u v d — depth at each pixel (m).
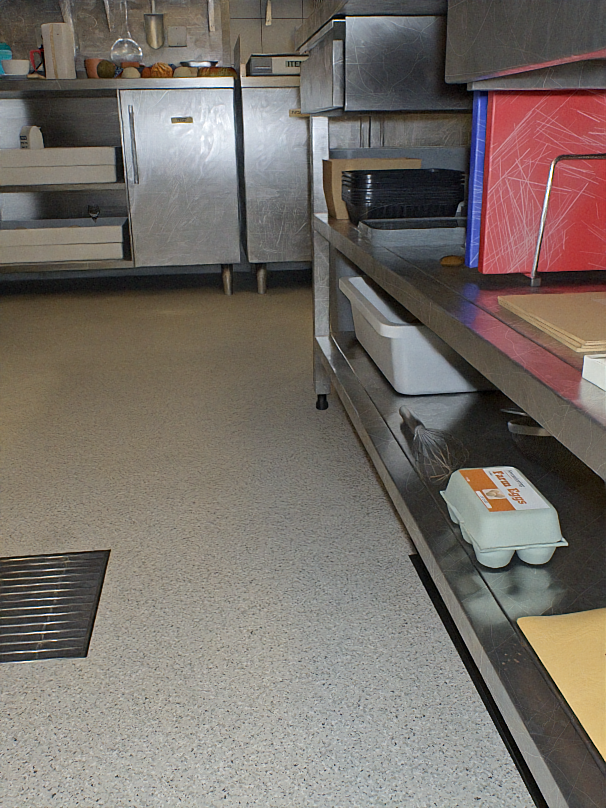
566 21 0.452
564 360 0.643
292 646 1.085
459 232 1.447
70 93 3.298
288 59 3.215
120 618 1.162
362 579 1.244
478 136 0.951
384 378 1.592
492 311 0.817
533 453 1.162
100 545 1.371
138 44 3.639
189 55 3.679
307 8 3.670
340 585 1.229
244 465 1.681
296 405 2.043
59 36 2.991
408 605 1.174
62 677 1.037
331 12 1.249
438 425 1.333
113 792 0.849
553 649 0.697
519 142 0.907
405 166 1.669
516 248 0.949
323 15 1.330
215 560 1.311
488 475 0.972
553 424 0.571
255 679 1.022
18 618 1.174
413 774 0.865
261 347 2.602
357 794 0.840
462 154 1.915
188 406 2.052
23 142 3.192
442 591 0.895
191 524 1.435
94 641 1.111
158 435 1.858
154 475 1.640
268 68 3.183
